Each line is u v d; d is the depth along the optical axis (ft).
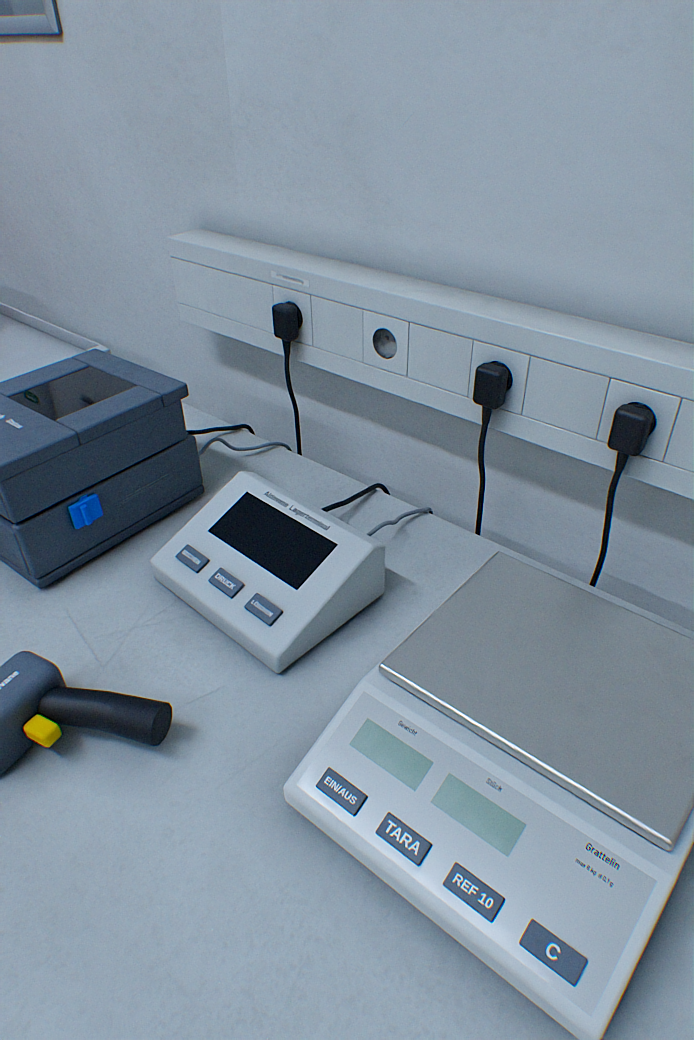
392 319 2.668
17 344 4.240
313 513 2.448
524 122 2.205
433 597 2.492
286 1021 1.426
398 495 3.441
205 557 2.436
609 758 1.619
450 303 2.508
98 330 4.614
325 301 2.857
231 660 2.248
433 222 2.591
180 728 2.030
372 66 2.452
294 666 2.226
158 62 3.115
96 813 1.809
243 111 2.930
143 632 2.353
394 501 2.993
